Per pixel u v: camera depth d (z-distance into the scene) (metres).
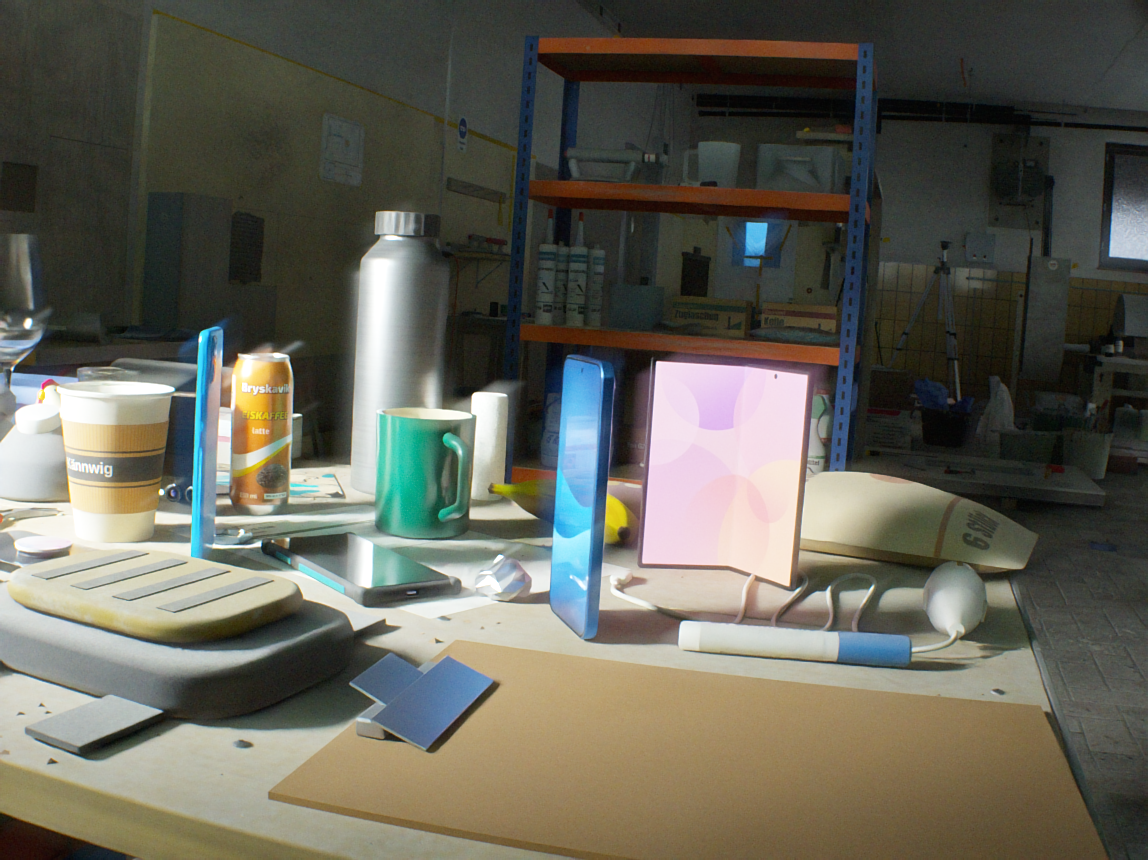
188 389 3.975
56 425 0.969
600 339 2.995
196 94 4.082
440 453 0.916
